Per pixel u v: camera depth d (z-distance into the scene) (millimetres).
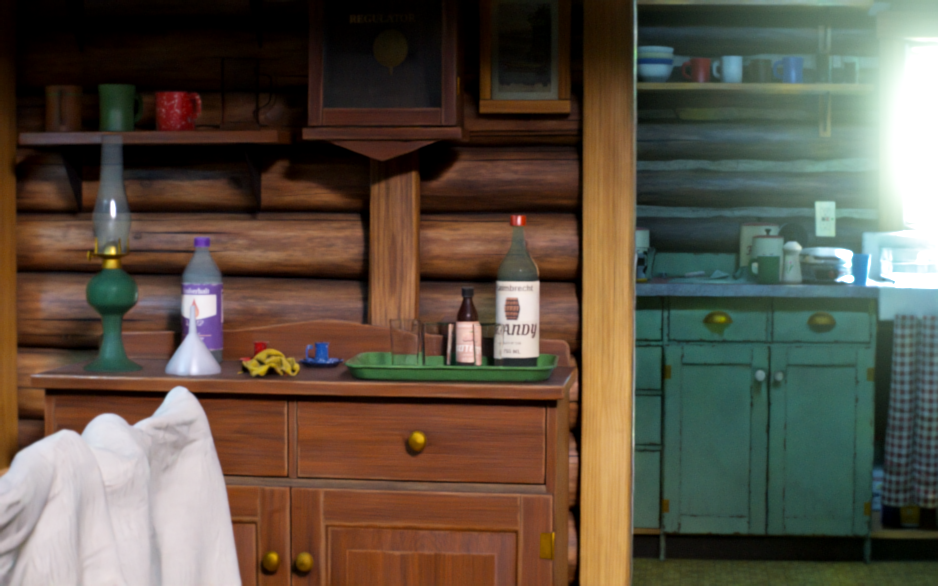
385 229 3537
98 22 3702
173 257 3668
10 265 3650
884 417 6445
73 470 1937
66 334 3704
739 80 6284
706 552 6052
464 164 3578
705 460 5976
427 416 3183
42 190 3698
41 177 3694
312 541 3205
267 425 3223
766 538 6022
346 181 3607
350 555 3198
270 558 3184
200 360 3292
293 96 3628
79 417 3271
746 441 5955
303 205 3645
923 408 5830
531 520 3151
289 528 3210
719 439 5967
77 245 3691
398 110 3394
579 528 3586
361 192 3609
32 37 3694
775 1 6209
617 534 3528
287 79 3632
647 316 5988
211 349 3465
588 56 3493
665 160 6574
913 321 5802
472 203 3593
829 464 5921
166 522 2398
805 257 5990
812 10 6368
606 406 3520
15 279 3679
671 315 5977
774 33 6472
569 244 3552
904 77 6378
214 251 3652
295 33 3614
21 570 1864
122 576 1991
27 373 3723
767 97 6487
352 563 3199
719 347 5946
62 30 3696
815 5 6205
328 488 3200
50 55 3677
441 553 3176
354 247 3610
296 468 3224
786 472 5941
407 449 3191
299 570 3211
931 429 5816
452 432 3179
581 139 3560
